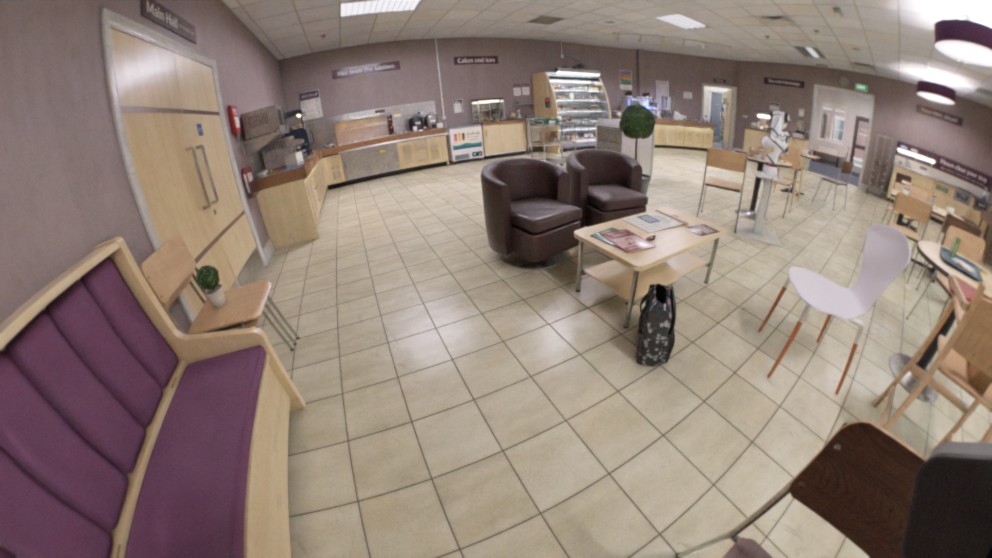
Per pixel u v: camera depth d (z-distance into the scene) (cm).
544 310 193.4
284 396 123.7
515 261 251.5
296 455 111.0
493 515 89.2
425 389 145.4
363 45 558.9
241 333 109.4
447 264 260.8
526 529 83.4
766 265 206.1
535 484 98.3
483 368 155.2
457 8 420.5
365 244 318.3
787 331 138.5
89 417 42.3
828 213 301.5
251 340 112.2
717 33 448.9
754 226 259.9
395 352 170.7
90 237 68.6
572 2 401.6
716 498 76.5
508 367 154.2
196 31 159.2
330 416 131.4
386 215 400.7
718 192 395.4
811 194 385.8
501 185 214.8
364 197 508.2
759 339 139.5
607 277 188.5
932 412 48.5
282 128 307.3
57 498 20.9
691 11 361.0
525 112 767.0
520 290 216.2
